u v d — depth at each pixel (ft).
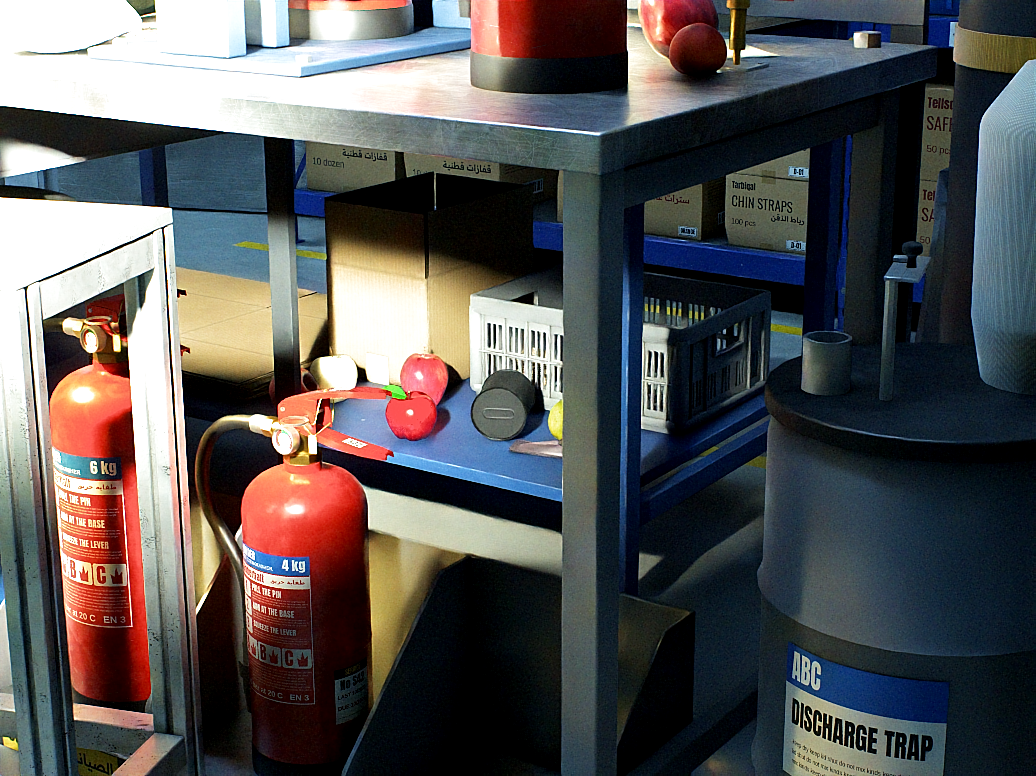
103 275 5.796
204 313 11.226
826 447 5.253
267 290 11.763
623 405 8.223
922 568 5.164
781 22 8.664
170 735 6.626
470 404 9.778
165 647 6.567
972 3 5.950
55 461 7.125
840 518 5.246
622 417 8.242
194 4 6.230
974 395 5.400
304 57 6.105
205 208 17.846
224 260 15.858
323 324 10.955
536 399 9.658
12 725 6.841
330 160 16.115
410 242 9.780
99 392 6.982
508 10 5.615
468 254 10.031
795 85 5.883
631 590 8.523
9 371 5.384
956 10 12.745
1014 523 5.124
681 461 9.034
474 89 5.757
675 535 9.704
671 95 5.616
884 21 6.945
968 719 5.282
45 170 18.451
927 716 5.282
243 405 9.774
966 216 6.103
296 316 9.025
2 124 7.441
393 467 10.744
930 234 13.193
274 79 5.998
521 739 7.014
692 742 6.317
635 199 5.397
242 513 6.675
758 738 5.838
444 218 9.802
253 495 6.625
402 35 6.839
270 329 10.847
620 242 5.312
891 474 5.131
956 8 12.741
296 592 6.597
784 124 6.148
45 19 6.390
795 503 5.387
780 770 5.656
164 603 6.516
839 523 5.252
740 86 5.802
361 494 6.699
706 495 10.280
